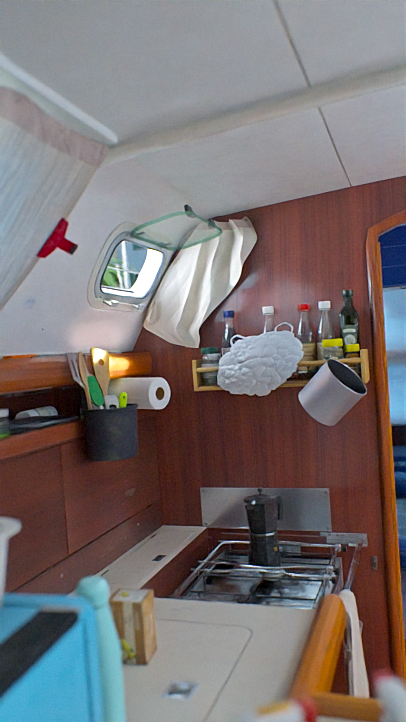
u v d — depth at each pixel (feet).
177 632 4.346
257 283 6.669
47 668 2.332
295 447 6.601
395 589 6.281
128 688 3.651
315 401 5.597
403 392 10.028
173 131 4.135
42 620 2.525
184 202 6.033
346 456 6.431
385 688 1.867
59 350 5.684
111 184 5.015
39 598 2.773
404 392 10.023
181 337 6.785
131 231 5.768
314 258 6.462
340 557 6.321
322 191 6.347
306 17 3.024
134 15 2.813
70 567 5.232
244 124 4.098
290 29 3.116
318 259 6.449
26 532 4.683
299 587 5.705
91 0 2.659
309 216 6.462
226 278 6.733
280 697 3.450
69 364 5.378
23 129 3.471
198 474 6.972
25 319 4.967
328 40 3.276
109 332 6.430
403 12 3.088
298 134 4.615
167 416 7.068
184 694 3.611
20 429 5.385
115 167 4.749
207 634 4.284
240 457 6.804
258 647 4.048
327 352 6.035
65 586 5.143
